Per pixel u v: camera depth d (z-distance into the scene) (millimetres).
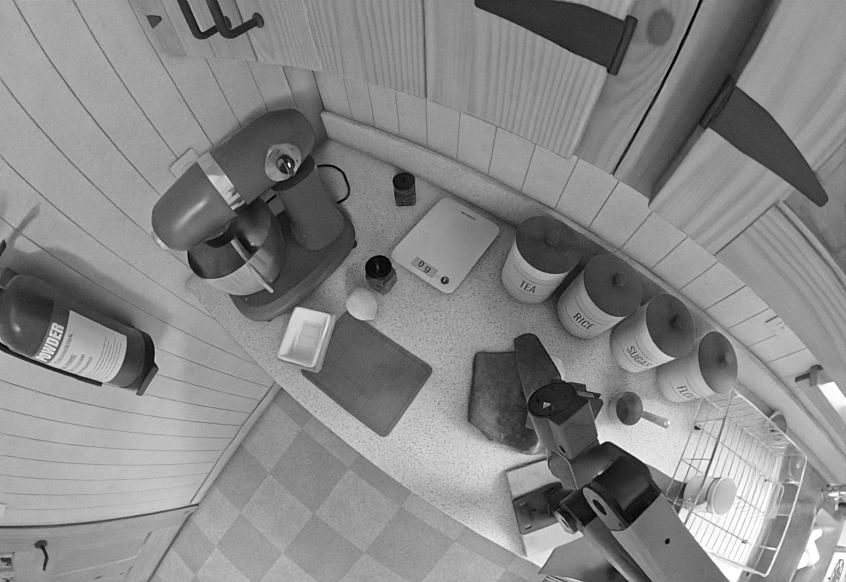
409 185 710
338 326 654
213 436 1159
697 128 107
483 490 522
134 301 589
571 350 619
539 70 131
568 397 310
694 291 522
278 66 593
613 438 542
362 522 1245
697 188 122
